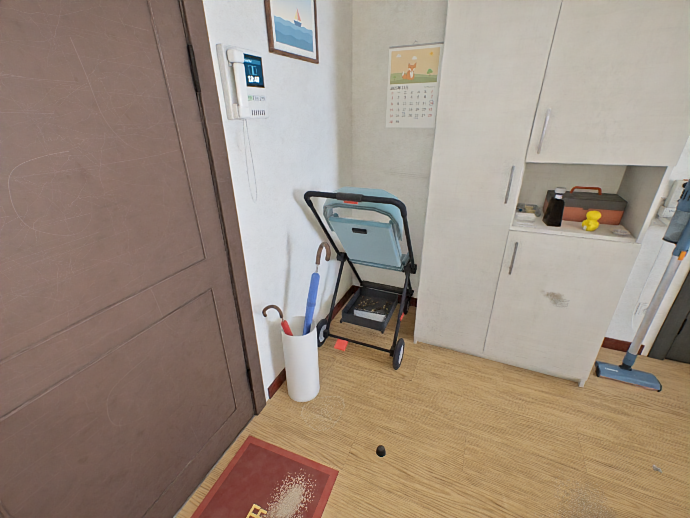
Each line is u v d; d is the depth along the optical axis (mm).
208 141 1066
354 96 2047
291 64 1421
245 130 1223
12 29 625
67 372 799
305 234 1775
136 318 939
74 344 803
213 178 1116
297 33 1404
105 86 776
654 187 1339
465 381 1786
